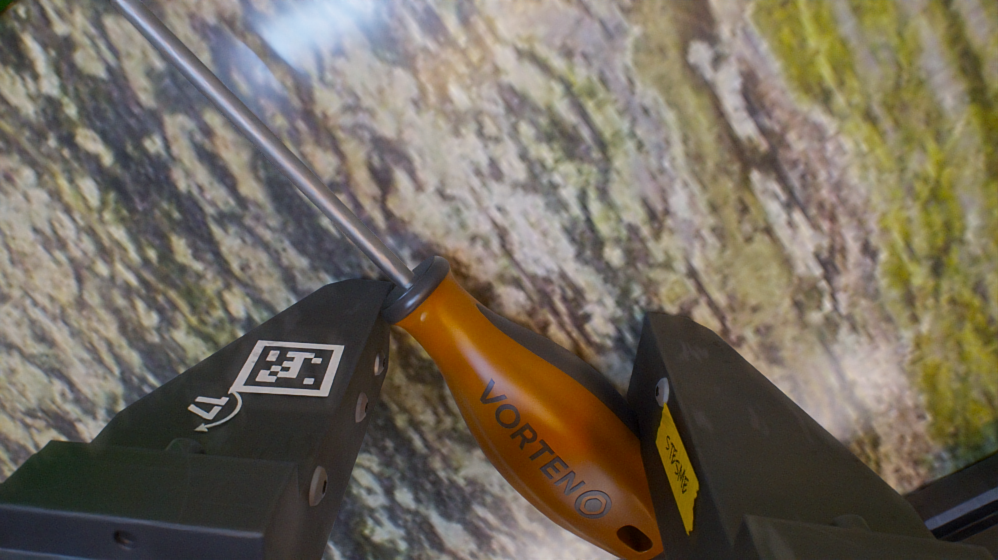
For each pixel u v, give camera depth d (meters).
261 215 0.162
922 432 0.166
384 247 0.141
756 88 0.142
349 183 0.157
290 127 0.154
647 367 0.149
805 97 0.141
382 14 0.143
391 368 0.173
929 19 0.134
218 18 0.147
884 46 0.137
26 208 0.167
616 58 0.142
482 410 0.141
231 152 0.157
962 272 0.151
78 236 0.168
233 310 0.172
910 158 0.144
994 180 0.144
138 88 0.154
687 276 0.158
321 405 0.111
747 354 0.163
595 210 0.154
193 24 0.148
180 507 0.080
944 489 0.166
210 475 0.085
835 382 0.163
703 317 0.161
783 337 0.161
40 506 0.077
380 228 0.160
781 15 0.136
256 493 0.083
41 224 0.168
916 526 0.100
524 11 0.141
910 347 0.159
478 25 0.142
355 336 0.132
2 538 0.079
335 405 0.111
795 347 0.161
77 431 0.190
